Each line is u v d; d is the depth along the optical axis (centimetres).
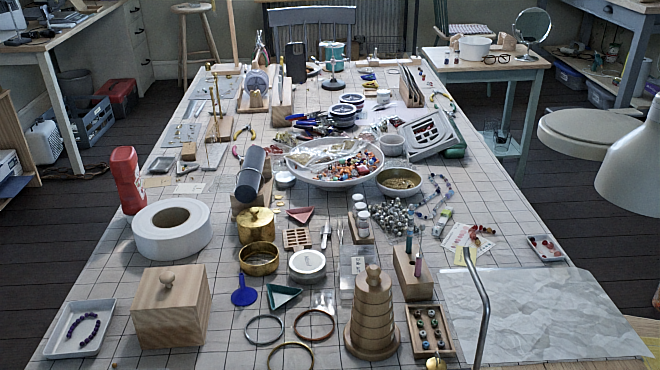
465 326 83.0
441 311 84.2
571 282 91.5
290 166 120.4
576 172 278.7
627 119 60.6
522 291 89.8
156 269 83.9
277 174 125.1
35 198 267.6
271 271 95.2
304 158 121.4
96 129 340.7
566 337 80.4
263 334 82.5
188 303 76.8
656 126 46.3
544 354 77.6
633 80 297.4
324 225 109.1
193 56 428.8
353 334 78.0
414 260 91.5
